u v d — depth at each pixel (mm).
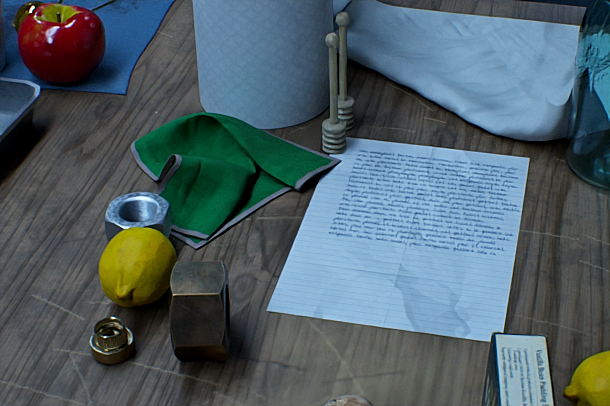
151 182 972
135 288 809
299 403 761
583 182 961
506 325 819
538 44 1157
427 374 781
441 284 856
